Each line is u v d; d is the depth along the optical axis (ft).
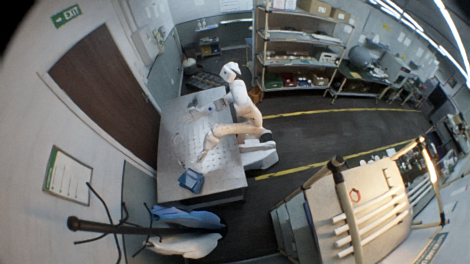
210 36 9.748
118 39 2.364
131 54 3.286
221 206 6.257
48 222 0.761
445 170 2.411
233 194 6.445
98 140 2.251
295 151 7.158
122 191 2.892
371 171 2.188
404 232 1.677
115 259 1.967
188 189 3.684
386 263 1.486
